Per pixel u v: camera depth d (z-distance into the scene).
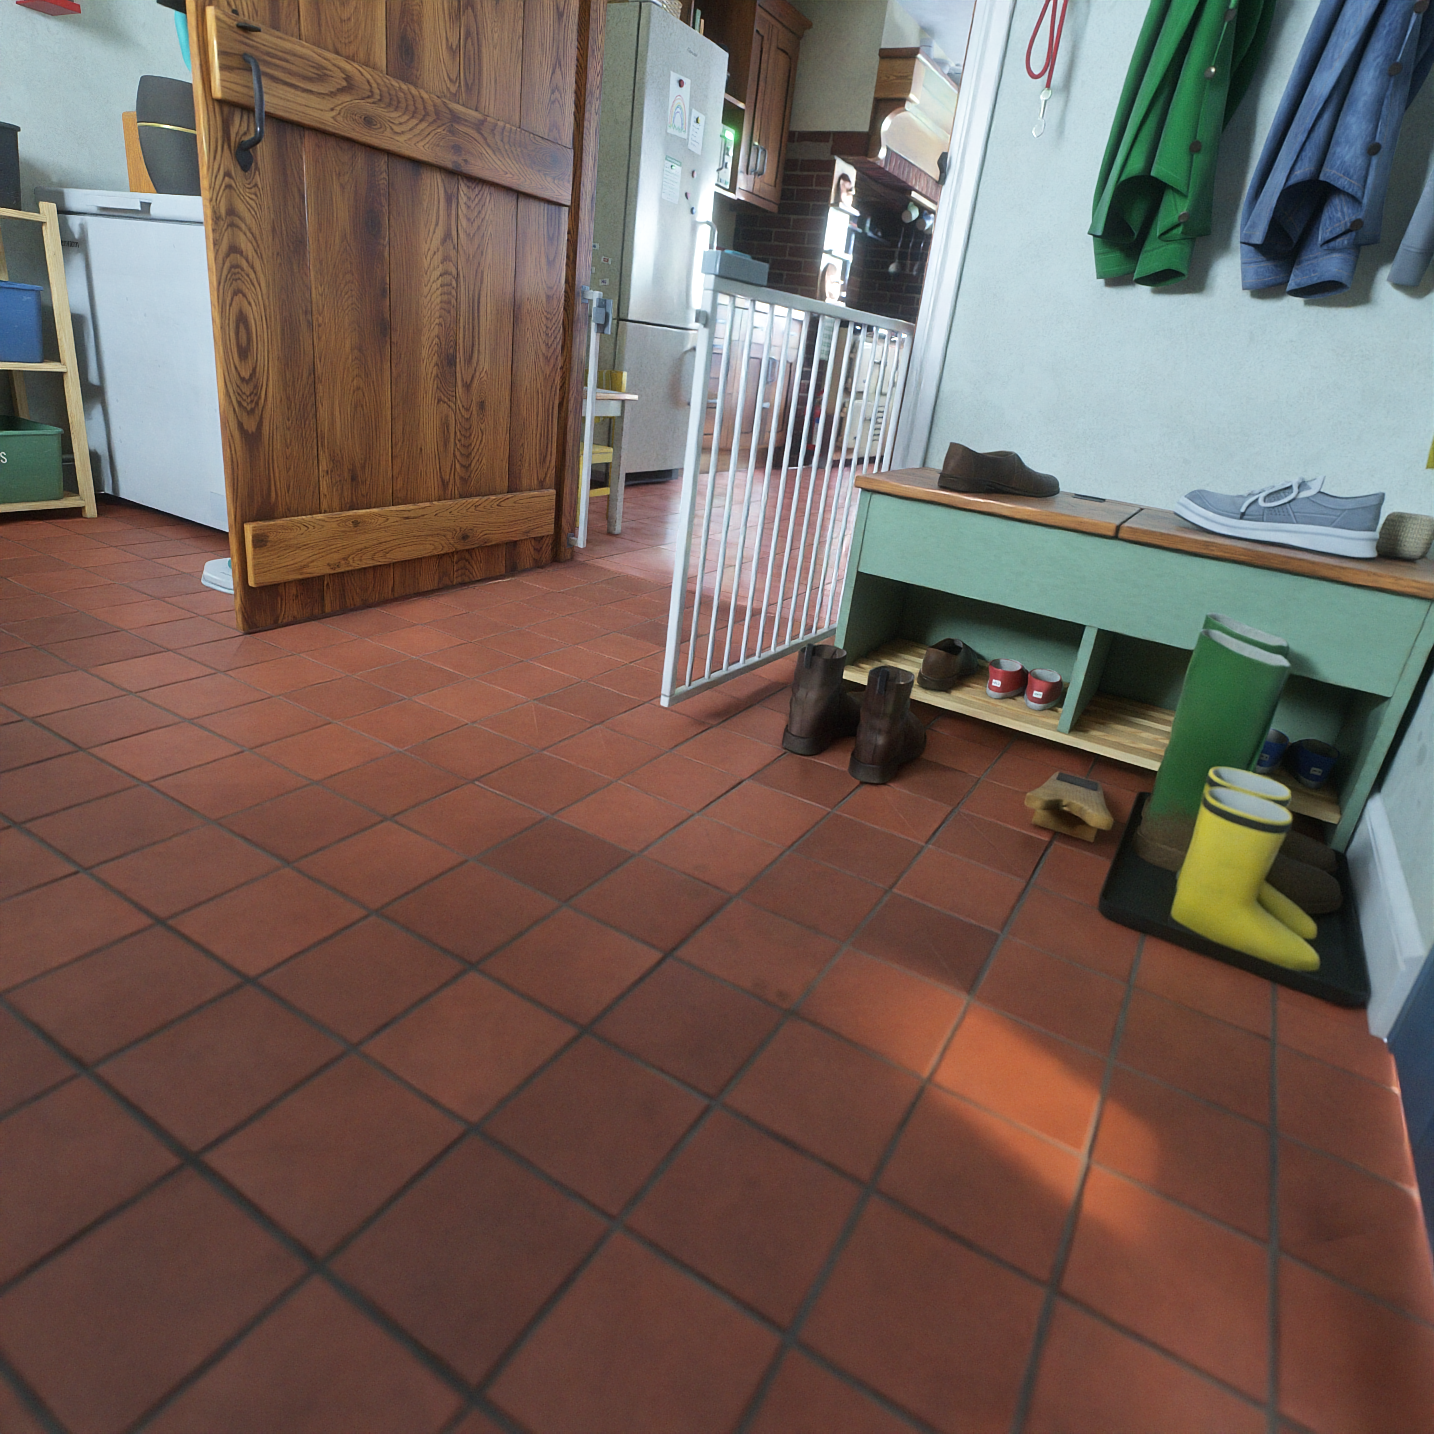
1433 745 1.273
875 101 4.947
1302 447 1.701
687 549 1.539
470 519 2.314
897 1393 0.638
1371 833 1.390
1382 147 1.410
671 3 3.753
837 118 5.059
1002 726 1.899
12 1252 0.655
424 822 1.271
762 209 5.313
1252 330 1.693
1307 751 1.575
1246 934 1.166
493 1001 0.955
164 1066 0.825
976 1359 0.666
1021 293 1.874
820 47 5.007
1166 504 1.841
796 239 5.354
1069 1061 0.975
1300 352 1.665
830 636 2.182
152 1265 0.659
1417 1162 0.872
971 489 1.679
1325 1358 0.699
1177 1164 0.860
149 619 1.884
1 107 2.425
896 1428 0.617
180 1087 0.806
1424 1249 0.804
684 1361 0.641
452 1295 0.664
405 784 1.365
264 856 1.149
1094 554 1.575
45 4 2.359
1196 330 1.737
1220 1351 0.694
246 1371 0.601
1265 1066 1.005
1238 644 1.330
